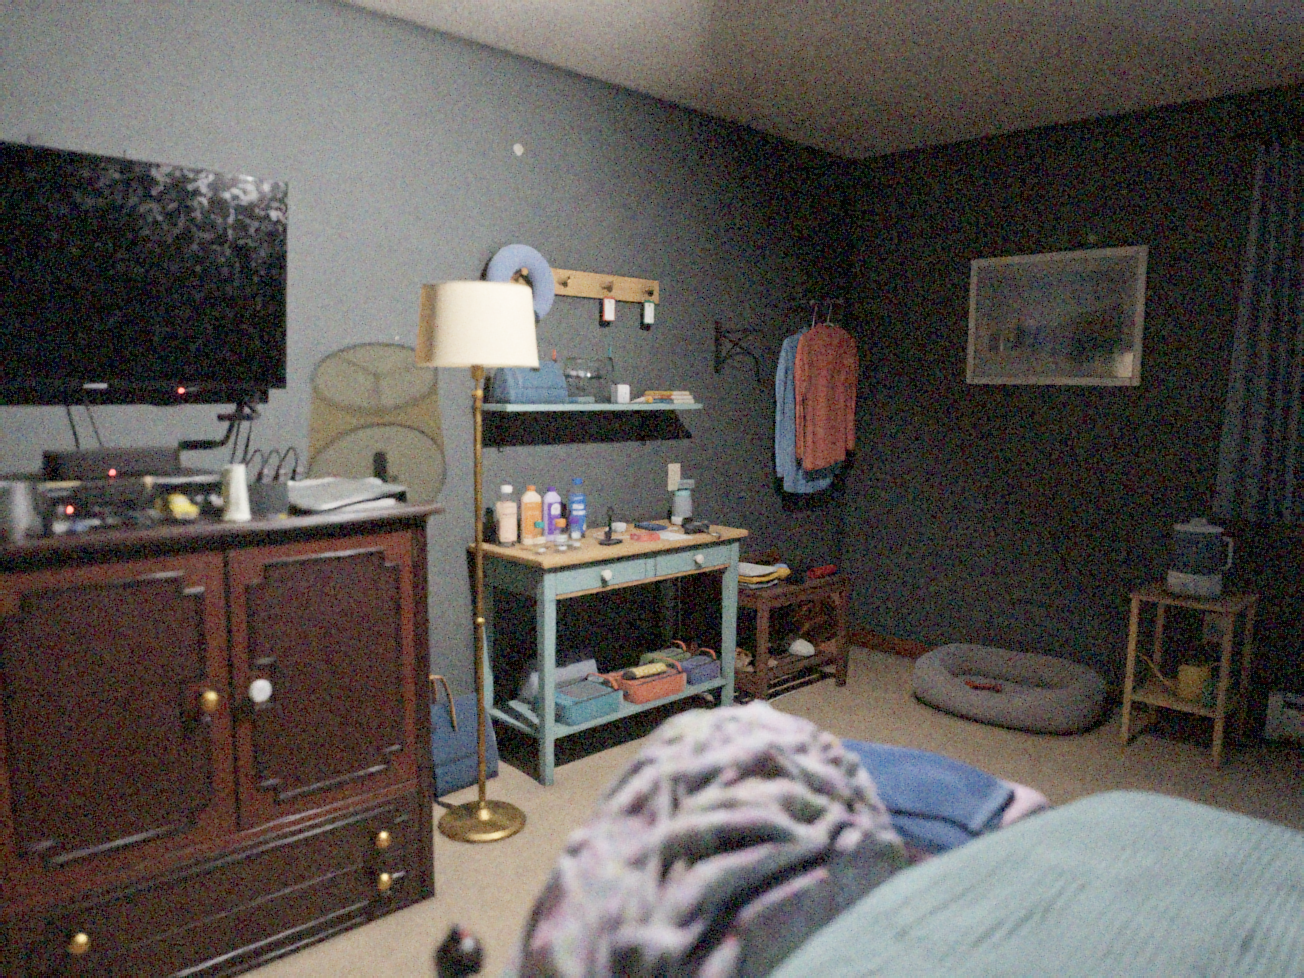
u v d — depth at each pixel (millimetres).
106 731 1802
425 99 2975
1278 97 3335
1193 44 2956
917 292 4441
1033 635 4160
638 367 3743
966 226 4241
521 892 2417
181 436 2551
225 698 1964
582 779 3132
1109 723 3700
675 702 3918
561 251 3418
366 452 2948
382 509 2179
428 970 2079
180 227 2395
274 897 2078
